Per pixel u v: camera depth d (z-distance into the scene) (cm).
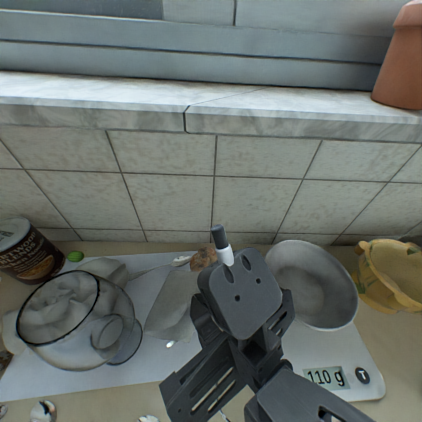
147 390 25.1
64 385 25.0
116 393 24.7
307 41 17.3
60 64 18.4
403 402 25.5
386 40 17.4
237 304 11.5
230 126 14.4
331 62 18.5
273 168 28.8
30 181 30.1
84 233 40.3
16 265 29.4
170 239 42.2
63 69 18.7
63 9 18.5
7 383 24.8
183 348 28.5
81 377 25.6
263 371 13.0
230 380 16.1
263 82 19.6
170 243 42.2
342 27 17.5
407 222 38.8
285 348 27.7
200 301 25.3
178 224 38.4
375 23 17.4
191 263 36.6
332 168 28.9
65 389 24.7
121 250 40.3
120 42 17.2
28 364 26.3
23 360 26.6
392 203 34.6
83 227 38.8
